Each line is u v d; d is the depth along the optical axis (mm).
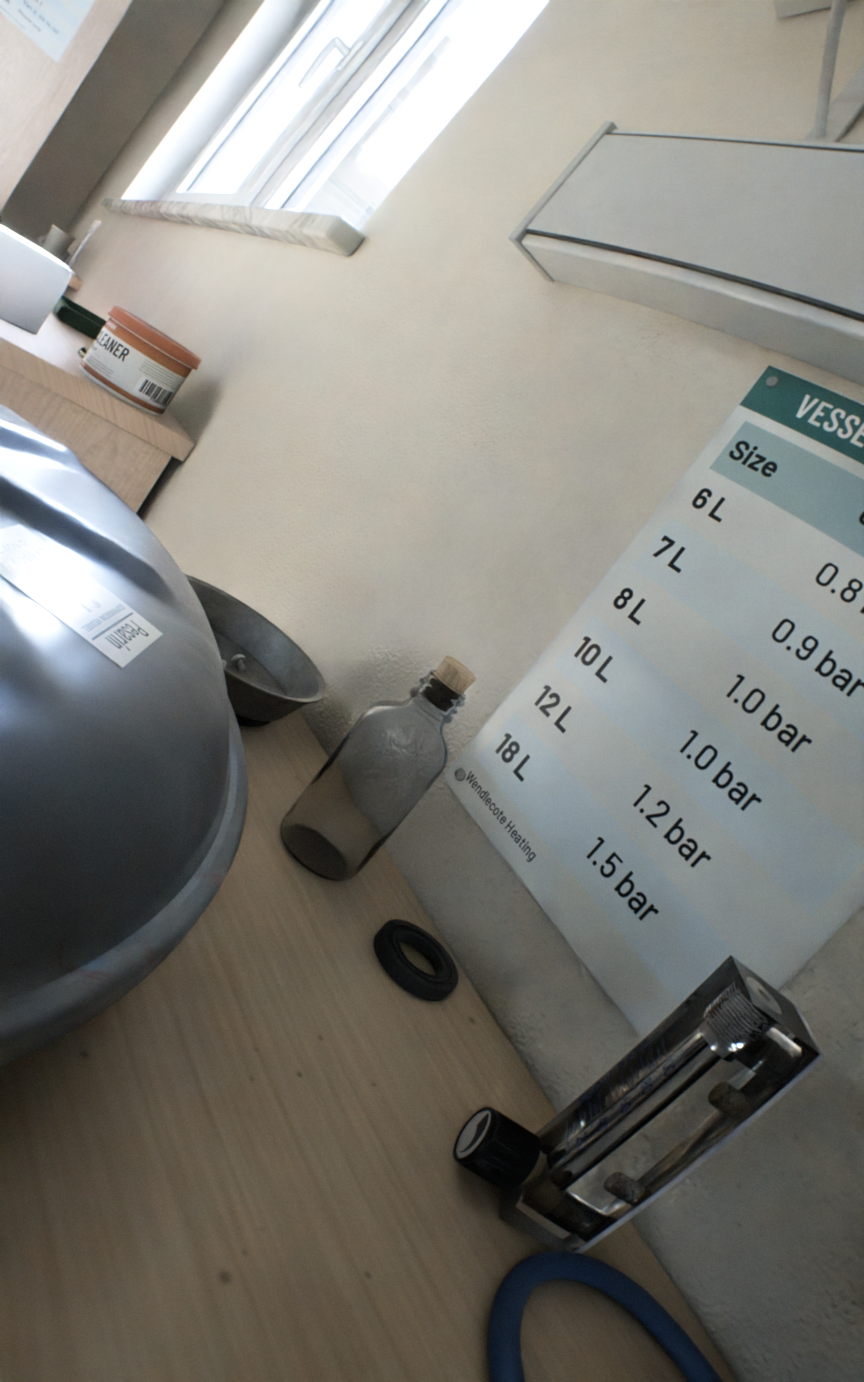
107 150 2311
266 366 650
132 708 149
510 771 333
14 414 265
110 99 2206
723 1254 211
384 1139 201
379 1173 188
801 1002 225
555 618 346
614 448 351
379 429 491
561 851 304
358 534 470
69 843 120
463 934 328
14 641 127
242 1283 136
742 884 249
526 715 337
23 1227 119
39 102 1845
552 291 417
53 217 2372
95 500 237
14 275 592
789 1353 187
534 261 405
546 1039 285
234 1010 209
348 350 557
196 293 885
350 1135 195
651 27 435
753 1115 179
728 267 283
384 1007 257
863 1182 192
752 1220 209
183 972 209
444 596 401
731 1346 198
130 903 139
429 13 1092
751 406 300
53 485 220
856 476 259
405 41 1108
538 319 418
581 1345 170
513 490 389
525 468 388
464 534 405
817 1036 218
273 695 350
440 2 1087
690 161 316
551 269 403
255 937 245
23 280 603
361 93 1140
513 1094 258
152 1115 161
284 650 434
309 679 417
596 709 313
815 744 246
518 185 479
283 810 331
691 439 322
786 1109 216
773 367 297
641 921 271
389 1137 203
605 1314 185
